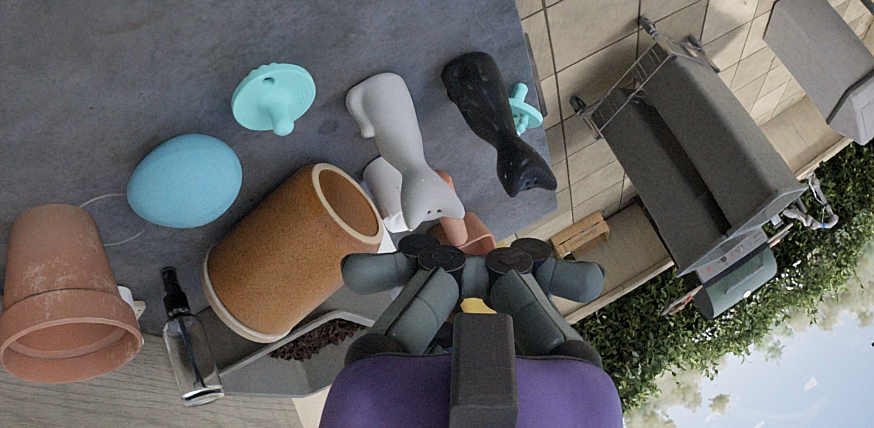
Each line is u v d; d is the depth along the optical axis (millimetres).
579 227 3863
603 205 3825
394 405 138
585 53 2034
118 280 447
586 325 4437
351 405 142
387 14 330
